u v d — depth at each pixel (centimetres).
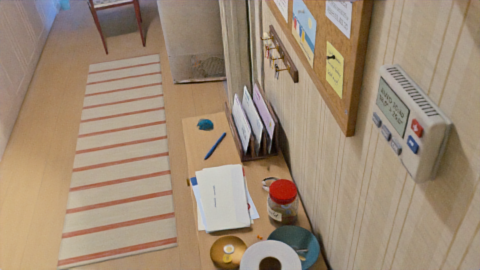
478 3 37.2
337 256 94.0
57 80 333.1
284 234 105.0
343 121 71.1
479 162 40.6
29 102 311.6
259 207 115.6
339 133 79.1
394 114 50.5
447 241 48.5
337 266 95.4
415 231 55.7
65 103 307.2
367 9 57.0
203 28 286.5
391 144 52.0
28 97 317.0
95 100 306.5
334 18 68.8
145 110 292.5
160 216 218.9
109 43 376.0
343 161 79.5
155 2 440.8
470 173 42.2
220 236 109.1
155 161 251.6
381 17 55.3
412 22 48.2
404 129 48.7
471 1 38.0
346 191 80.6
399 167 57.2
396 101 49.4
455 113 43.0
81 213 224.4
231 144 136.6
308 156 104.8
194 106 292.7
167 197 228.8
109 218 220.4
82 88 321.3
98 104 302.3
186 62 306.5
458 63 41.2
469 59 39.6
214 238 108.8
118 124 282.3
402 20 50.2
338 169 83.2
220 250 105.5
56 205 230.7
